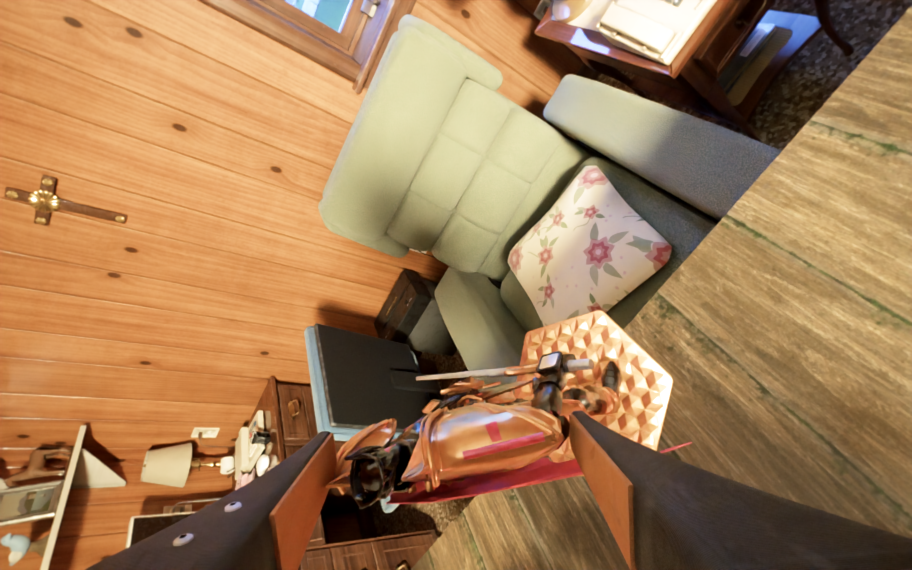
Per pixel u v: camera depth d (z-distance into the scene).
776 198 0.456
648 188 1.061
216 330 1.929
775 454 0.411
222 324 1.923
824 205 0.423
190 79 1.377
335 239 1.898
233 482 2.256
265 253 1.810
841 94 0.431
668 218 0.991
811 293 0.416
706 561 0.069
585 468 0.127
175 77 1.359
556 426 0.129
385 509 1.670
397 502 0.136
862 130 0.412
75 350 1.734
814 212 0.428
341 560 1.627
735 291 0.468
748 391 0.439
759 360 0.437
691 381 0.483
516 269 1.225
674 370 0.499
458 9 1.561
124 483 2.043
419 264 2.157
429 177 1.225
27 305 1.571
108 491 1.994
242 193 1.637
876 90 0.411
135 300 1.712
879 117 0.404
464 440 0.121
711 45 0.967
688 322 0.499
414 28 1.045
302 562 1.553
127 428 2.045
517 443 0.118
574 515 0.557
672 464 0.100
